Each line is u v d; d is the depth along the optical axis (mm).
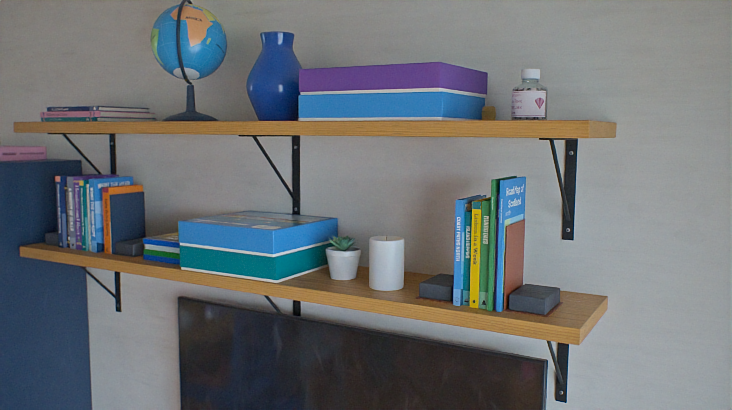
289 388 1582
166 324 1876
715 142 1153
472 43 1353
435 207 1429
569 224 1287
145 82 1826
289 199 1621
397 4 1428
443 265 1433
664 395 1235
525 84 1308
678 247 1199
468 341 1421
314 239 1464
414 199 1452
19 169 1791
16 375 1820
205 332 1701
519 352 1367
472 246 1166
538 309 1129
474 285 1171
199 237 1444
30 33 2052
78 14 1935
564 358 1317
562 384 1322
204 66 1530
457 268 1181
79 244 1714
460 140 1386
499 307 1147
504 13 1315
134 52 1836
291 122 1291
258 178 1662
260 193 1663
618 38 1215
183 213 1802
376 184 1496
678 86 1174
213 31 1515
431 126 1145
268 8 1597
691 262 1191
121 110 1690
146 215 1874
